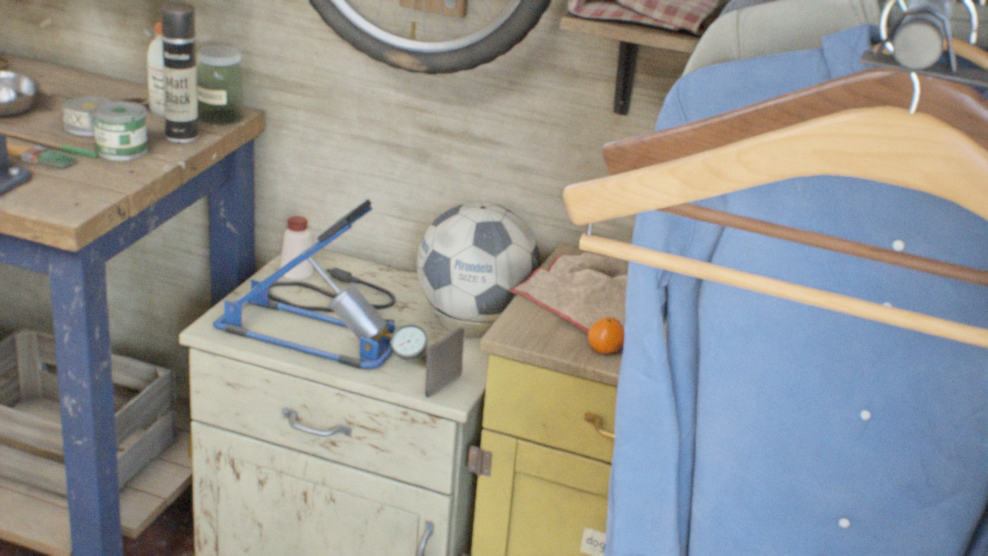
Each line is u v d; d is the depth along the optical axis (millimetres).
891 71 960
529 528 2279
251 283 2441
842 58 1222
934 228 1260
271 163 2658
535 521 2269
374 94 2514
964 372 1328
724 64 1271
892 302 1333
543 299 2262
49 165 2299
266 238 2737
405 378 2288
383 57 2342
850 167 899
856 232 1313
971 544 1393
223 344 2340
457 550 2391
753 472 1424
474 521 2453
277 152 2643
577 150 2413
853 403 1378
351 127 2560
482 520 2299
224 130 2497
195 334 2362
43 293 3018
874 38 1227
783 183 1308
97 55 2702
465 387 2277
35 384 2862
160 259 2858
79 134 2426
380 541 2384
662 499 1465
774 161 916
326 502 2392
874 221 1291
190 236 2804
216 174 2558
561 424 2162
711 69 1274
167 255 2847
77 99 2467
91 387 2288
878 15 1292
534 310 2237
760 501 1441
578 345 2147
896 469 1391
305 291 2527
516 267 2333
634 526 1496
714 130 1024
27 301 3046
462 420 2216
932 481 1378
